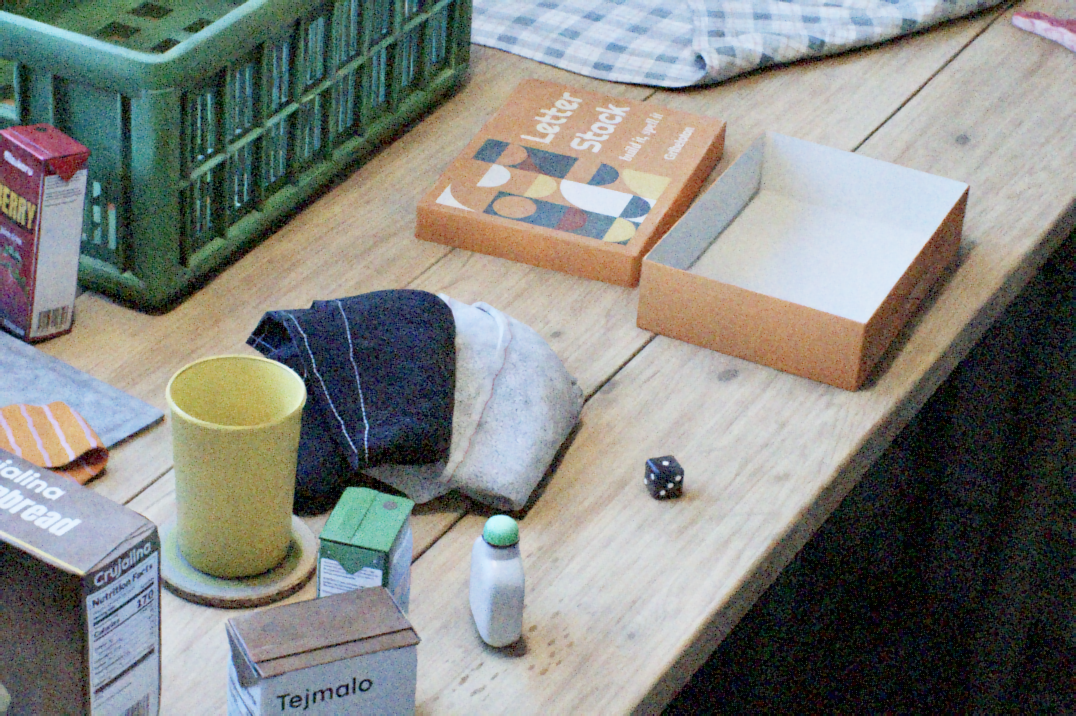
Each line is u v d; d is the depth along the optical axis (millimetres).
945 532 2668
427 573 1428
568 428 1535
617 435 1557
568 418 1532
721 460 1542
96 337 1606
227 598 1386
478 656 1371
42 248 1562
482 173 1771
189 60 1564
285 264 1698
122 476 1484
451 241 1731
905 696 2568
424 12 1838
